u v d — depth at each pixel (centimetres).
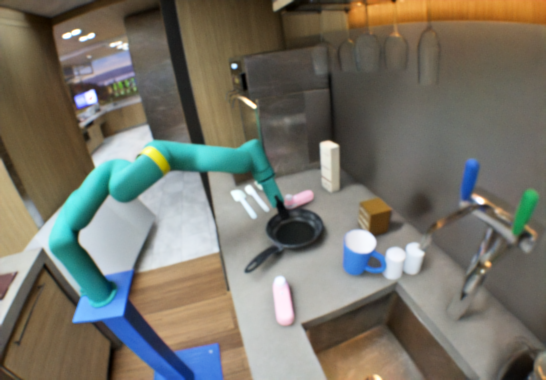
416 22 56.0
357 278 68.2
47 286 92.3
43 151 174.7
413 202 80.3
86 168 256.9
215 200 115.8
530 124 36.1
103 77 688.3
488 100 44.5
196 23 131.6
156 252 224.6
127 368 124.6
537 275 38.8
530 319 40.1
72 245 60.8
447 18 47.3
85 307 70.2
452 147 58.9
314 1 53.4
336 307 61.1
